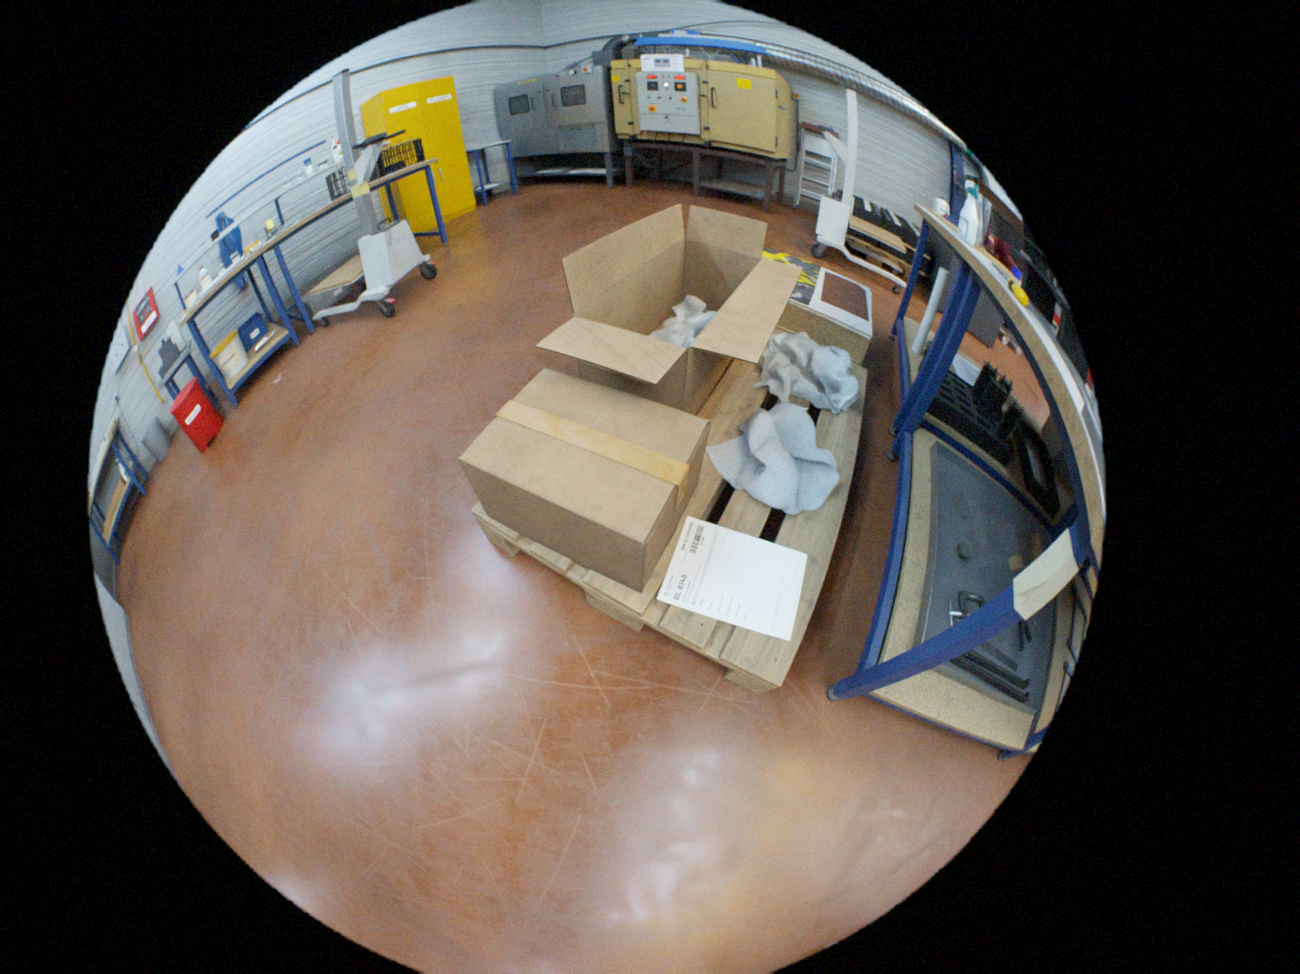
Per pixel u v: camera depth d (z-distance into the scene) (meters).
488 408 1.353
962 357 1.249
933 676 0.565
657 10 1.213
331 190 1.542
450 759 0.724
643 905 0.480
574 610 0.933
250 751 0.634
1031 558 0.629
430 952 0.288
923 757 0.561
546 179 4.195
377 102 1.533
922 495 0.836
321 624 0.919
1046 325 0.224
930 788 0.487
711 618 0.755
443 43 1.400
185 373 1.748
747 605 0.761
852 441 0.989
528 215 2.881
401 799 0.648
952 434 0.969
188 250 1.064
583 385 0.836
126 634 0.646
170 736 0.477
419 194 2.711
